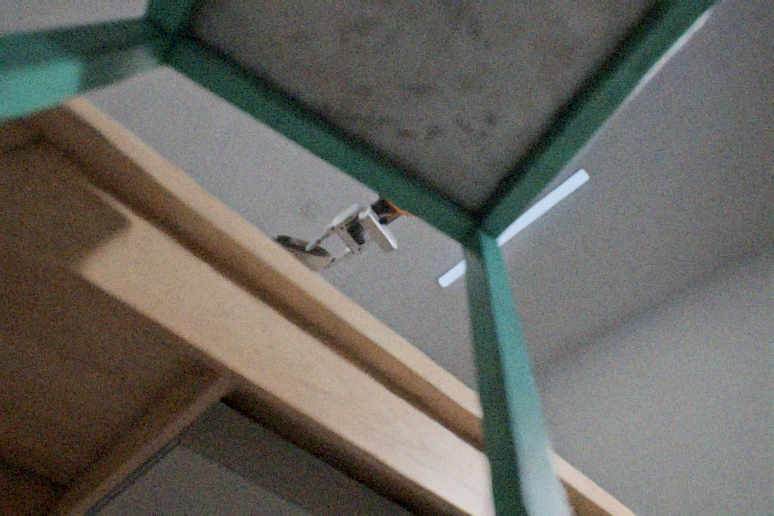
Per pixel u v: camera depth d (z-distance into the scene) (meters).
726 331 2.604
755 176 2.545
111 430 0.678
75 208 0.403
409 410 0.563
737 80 2.286
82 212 0.405
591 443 2.789
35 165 0.402
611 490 2.521
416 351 0.588
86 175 0.433
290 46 0.417
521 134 0.445
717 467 2.219
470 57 0.410
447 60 0.413
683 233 2.769
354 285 3.183
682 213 2.698
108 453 0.677
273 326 0.486
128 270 0.402
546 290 3.081
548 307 3.160
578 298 3.098
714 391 2.446
